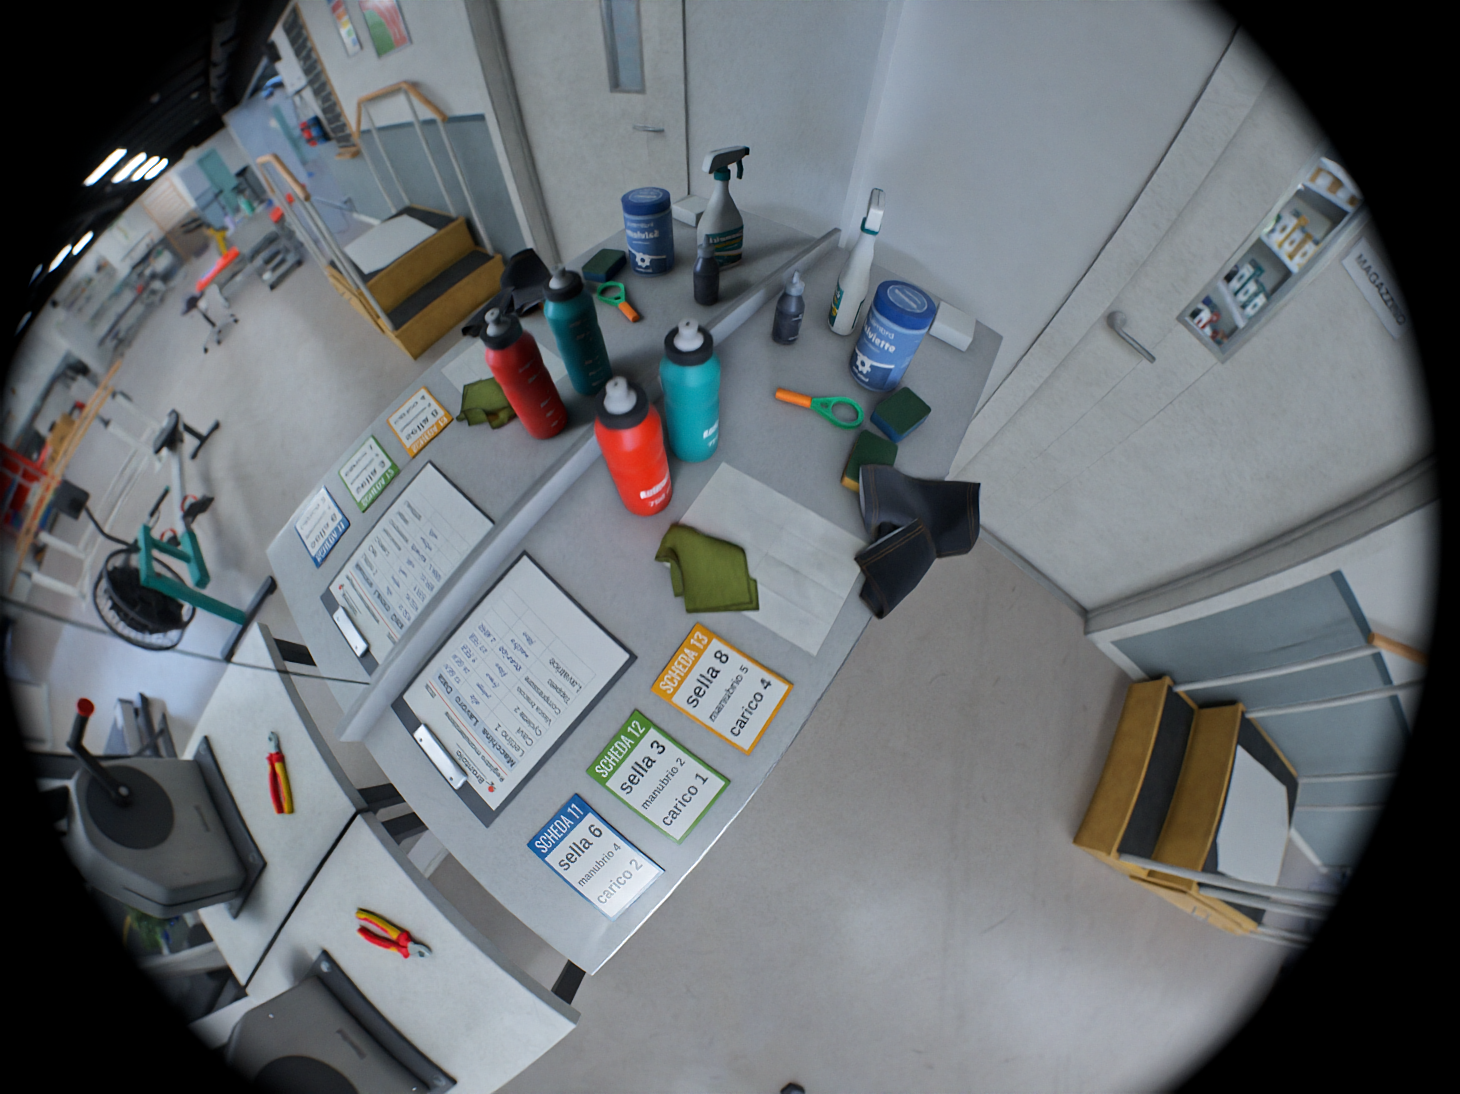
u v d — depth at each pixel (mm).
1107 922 843
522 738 455
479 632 505
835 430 643
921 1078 646
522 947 920
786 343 712
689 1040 791
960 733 1249
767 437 635
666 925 995
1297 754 610
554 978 877
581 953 346
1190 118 214
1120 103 290
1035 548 1424
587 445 573
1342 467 313
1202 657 917
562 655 499
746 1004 864
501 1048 330
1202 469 692
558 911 369
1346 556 321
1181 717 996
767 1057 755
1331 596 390
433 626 480
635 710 477
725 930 991
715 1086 691
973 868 1041
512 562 546
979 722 1261
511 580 535
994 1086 556
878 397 675
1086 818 1052
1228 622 758
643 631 518
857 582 547
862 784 1194
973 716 1271
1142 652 1167
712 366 454
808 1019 827
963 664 1349
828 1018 825
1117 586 1203
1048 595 1448
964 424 660
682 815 427
